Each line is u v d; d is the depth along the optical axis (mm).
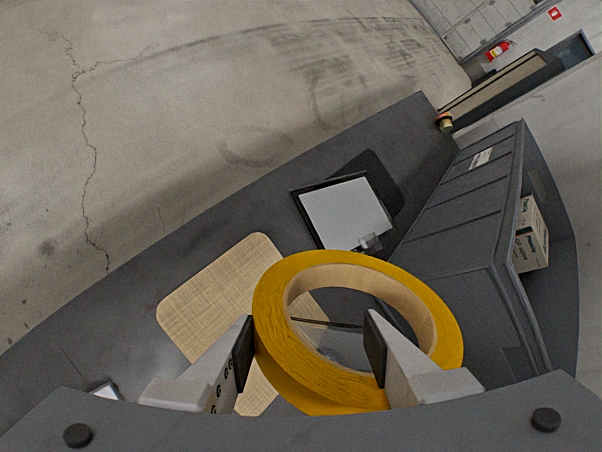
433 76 3110
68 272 798
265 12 1775
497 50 3506
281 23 1825
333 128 1739
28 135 808
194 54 1344
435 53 3551
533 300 595
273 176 398
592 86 489
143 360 245
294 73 1712
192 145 1199
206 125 1265
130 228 964
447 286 326
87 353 217
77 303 227
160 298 274
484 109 837
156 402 57
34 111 836
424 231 471
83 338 220
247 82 1479
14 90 790
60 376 195
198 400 59
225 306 305
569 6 2469
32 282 715
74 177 889
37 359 187
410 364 76
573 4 2405
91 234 878
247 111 1419
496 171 466
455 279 313
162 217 1043
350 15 2471
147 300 266
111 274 254
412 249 442
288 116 1563
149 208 1024
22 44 826
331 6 2332
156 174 1075
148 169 1062
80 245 846
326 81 1863
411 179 589
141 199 1016
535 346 276
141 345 249
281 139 1483
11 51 789
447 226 415
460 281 309
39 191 800
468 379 61
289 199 401
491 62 3795
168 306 273
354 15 2521
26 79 828
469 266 290
